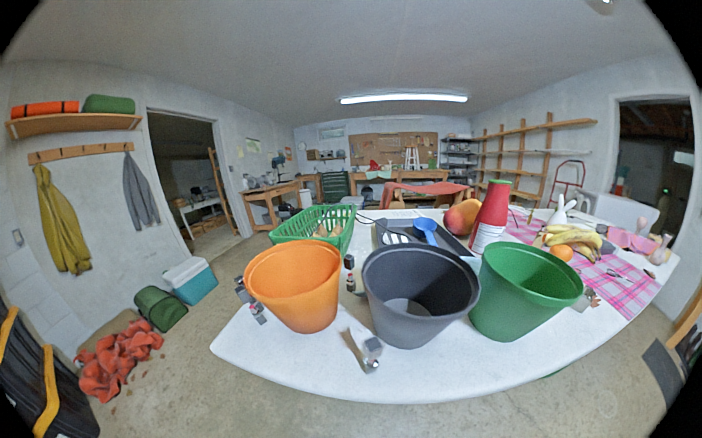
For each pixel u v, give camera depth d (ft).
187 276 2.947
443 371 0.366
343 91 6.465
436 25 1.960
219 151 5.633
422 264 0.664
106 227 1.747
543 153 4.046
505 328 0.354
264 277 0.665
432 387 0.321
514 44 1.565
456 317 0.294
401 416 1.047
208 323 2.538
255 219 8.137
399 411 1.118
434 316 0.593
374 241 1.471
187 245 6.906
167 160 9.341
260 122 7.877
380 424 0.989
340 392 0.357
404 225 1.735
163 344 1.725
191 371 1.428
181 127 5.777
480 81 4.173
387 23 2.186
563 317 0.323
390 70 4.575
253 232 7.771
